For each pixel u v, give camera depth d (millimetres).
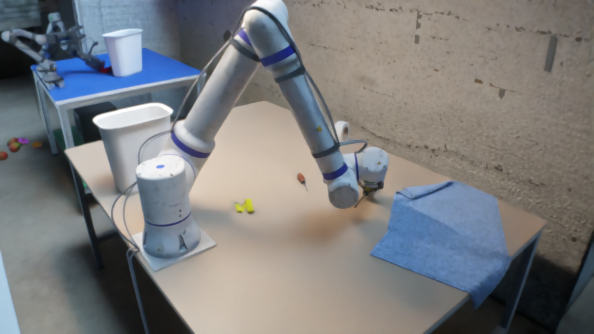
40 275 2409
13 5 4721
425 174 1926
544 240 1950
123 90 2849
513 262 2110
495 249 1416
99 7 4332
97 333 2038
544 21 1676
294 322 1140
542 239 1958
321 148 1300
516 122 1907
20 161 3820
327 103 2911
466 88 2066
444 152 2273
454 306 1189
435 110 2246
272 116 2609
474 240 1464
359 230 1532
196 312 1167
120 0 4301
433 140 2309
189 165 1432
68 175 3571
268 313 1169
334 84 2806
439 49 2128
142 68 3360
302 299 1219
